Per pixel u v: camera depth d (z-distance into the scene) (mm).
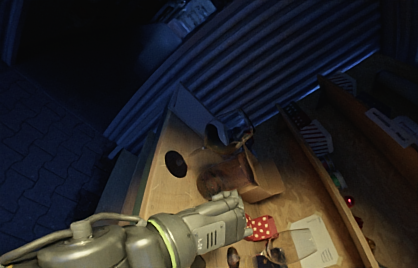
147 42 2855
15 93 652
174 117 524
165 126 464
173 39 4829
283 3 603
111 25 1824
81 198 789
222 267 327
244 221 173
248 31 712
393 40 569
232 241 163
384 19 562
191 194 392
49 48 967
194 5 8657
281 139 896
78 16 1145
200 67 839
